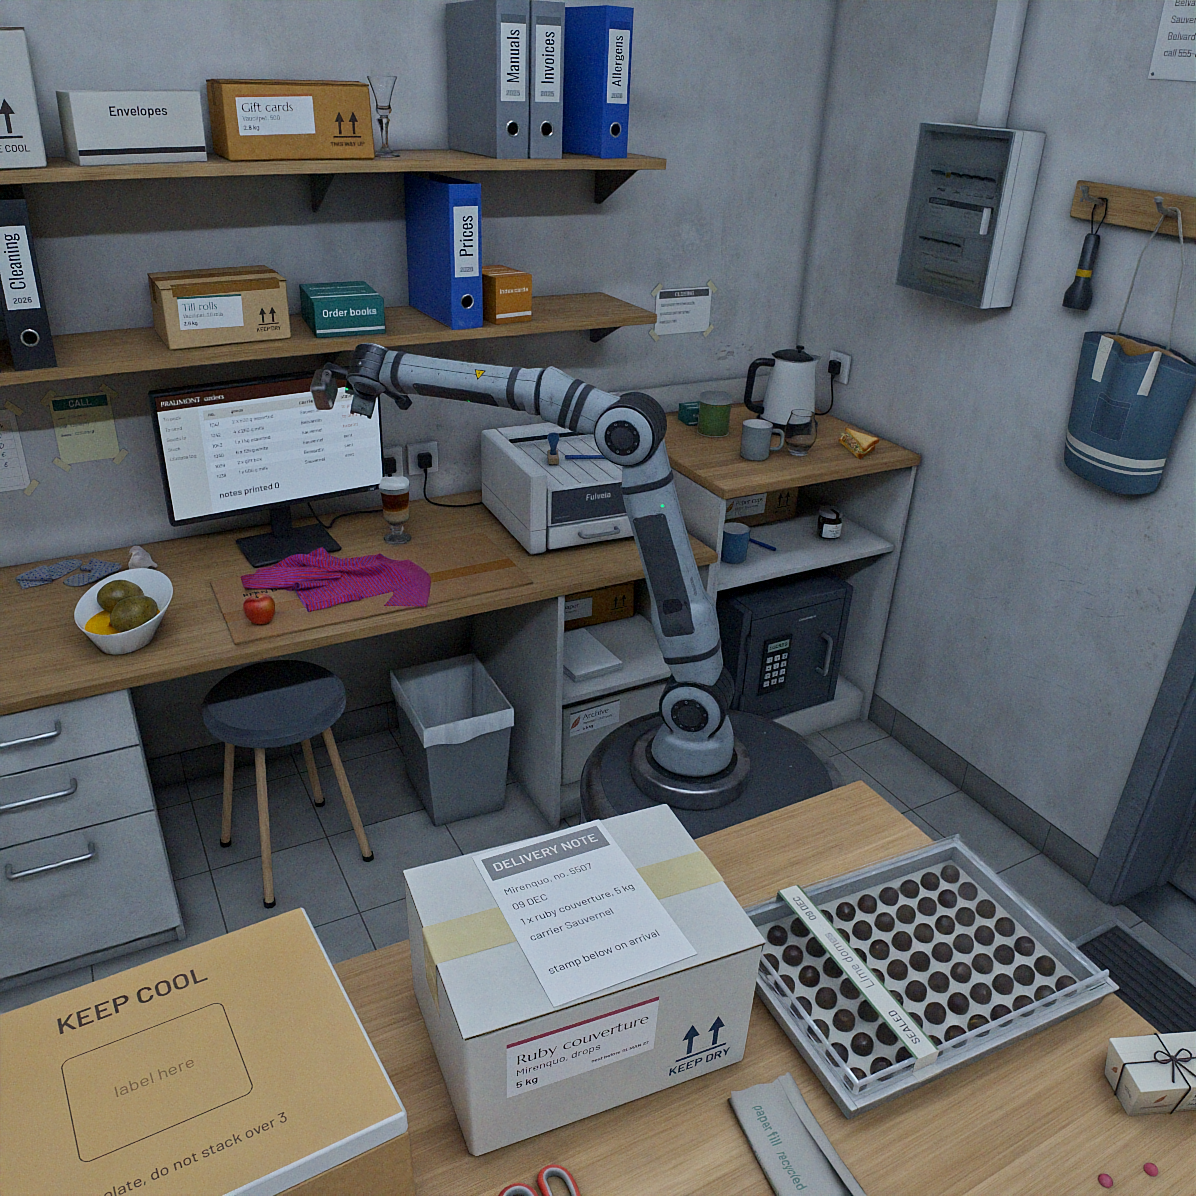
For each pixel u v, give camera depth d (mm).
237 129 1929
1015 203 2275
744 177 2817
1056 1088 1013
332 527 2578
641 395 1887
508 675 2761
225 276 2124
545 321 2406
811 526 3006
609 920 965
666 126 2638
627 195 2673
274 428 2321
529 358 2746
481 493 2818
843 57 2733
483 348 2669
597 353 2840
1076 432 2253
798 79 2762
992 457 2564
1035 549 2499
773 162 2840
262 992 837
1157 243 2055
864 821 1385
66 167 1802
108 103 1810
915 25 2491
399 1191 782
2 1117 719
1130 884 2475
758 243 2936
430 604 2229
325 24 2152
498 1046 864
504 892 993
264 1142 716
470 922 956
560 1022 883
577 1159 932
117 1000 821
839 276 2930
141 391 2304
